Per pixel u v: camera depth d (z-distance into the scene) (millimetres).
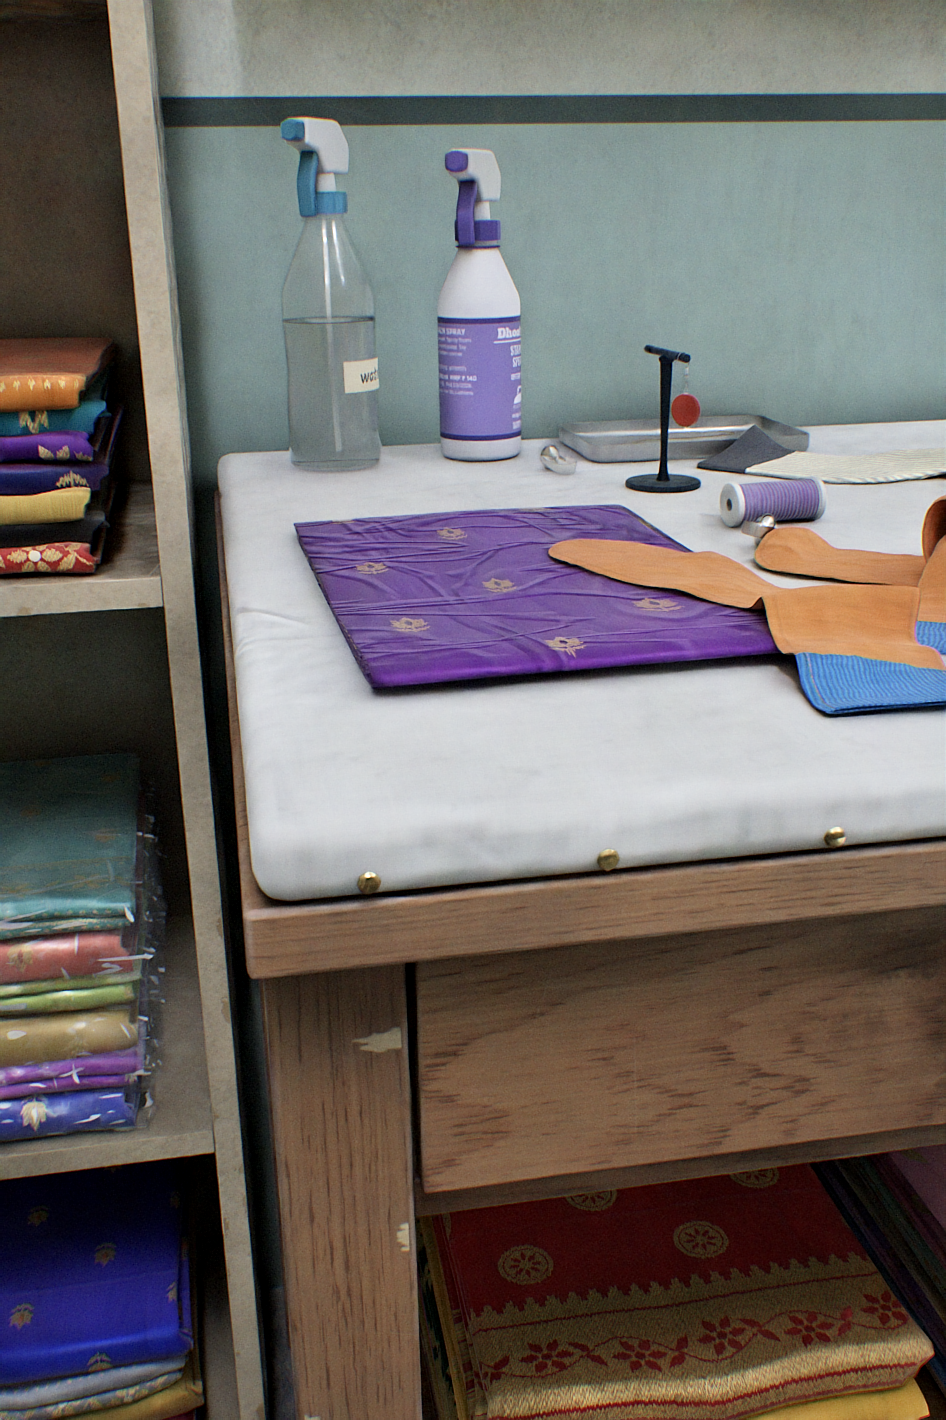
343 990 495
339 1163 519
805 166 1116
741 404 1171
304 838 439
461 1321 831
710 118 1091
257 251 1062
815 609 582
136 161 736
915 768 475
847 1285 830
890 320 1171
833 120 1108
